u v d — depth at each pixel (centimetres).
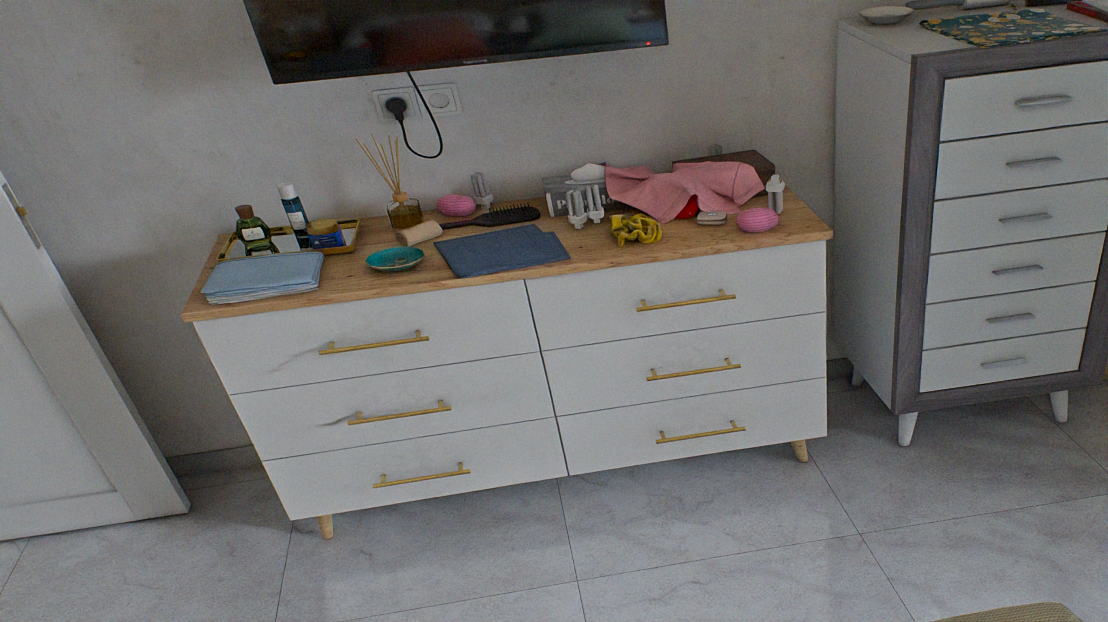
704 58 220.6
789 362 223.1
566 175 225.9
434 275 195.6
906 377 232.7
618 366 215.0
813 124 235.1
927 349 230.8
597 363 213.5
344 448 215.5
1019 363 235.0
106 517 244.0
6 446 226.8
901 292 217.2
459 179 227.3
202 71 203.5
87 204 215.7
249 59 203.7
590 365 213.5
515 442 222.8
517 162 227.3
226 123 210.6
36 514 239.7
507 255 201.1
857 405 271.0
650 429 227.8
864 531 225.1
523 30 190.7
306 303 190.7
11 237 197.6
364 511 244.2
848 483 240.8
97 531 244.5
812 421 235.4
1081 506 228.1
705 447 234.3
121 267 225.8
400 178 224.7
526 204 228.2
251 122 211.4
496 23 189.1
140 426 231.0
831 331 274.4
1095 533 219.8
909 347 227.2
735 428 227.2
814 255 206.6
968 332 229.0
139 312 233.3
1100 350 238.4
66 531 245.3
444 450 220.4
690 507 236.5
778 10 217.2
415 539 233.3
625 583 215.2
